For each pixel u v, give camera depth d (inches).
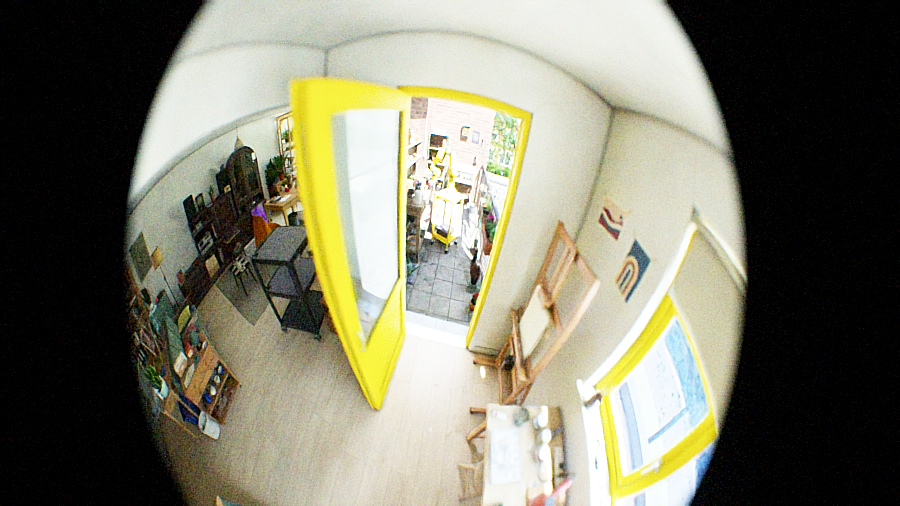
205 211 59.70
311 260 76.64
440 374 77.97
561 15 10.20
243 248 101.94
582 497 18.05
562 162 39.20
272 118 120.55
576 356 40.35
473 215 191.52
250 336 66.08
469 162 190.25
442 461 53.33
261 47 12.24
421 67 34.62
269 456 35.38
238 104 13.92
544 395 51.57
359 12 18.27
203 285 63.92
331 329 73.88
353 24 22.31
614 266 30.29
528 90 32.50
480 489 35.11
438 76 35.44
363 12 18.62
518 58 28.76
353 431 55.62
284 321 71.78
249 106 16.95
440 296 109.76
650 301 17.69
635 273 22.85
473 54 30.91
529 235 52.77
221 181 73.44
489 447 35.27
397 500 41.57
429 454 54.79
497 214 95.65
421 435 59.46
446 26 26.19
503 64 30.67
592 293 27.83
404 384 72.83
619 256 28.63
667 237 13.48
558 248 52.37
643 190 19.63
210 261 72.11
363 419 59.76
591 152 34.59
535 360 64.37
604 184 34.20
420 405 67.63
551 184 43.26
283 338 73.07
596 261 37.82
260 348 64.51
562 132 35.15
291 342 73.17
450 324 97.11
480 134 172.03
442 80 35.87
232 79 9.61
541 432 35.36
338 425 55.53
